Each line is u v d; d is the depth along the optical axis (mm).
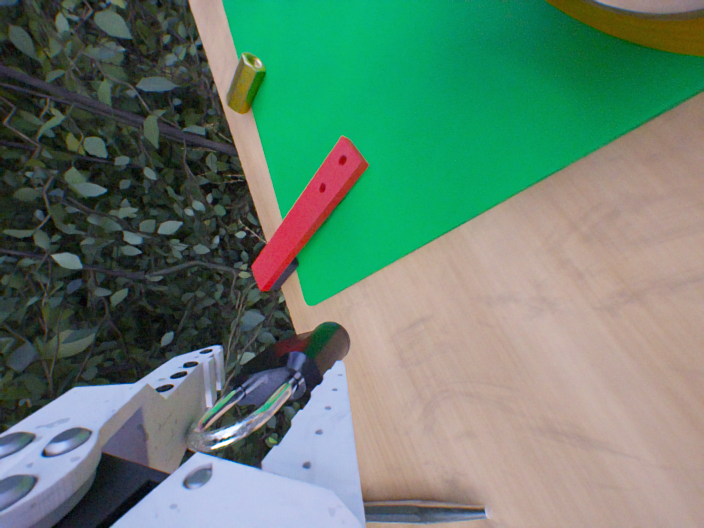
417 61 146
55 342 541
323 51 204
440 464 150
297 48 228
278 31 250
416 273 157
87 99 715
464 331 137
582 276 103
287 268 232
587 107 97
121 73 836
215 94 948
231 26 328
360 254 183
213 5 382
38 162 581
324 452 58
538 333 114
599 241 99
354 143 184
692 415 85
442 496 150
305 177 227
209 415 95
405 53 152
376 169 170
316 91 212
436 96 139
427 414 155
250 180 315
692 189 83
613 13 81
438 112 139
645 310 92
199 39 923
